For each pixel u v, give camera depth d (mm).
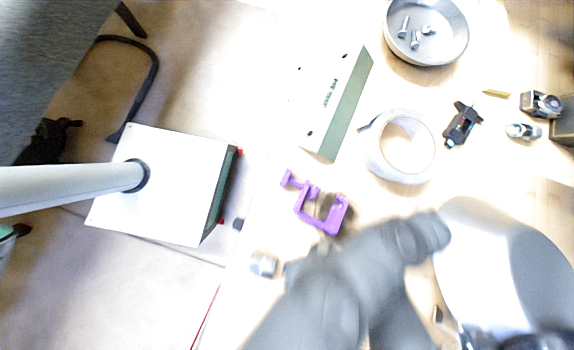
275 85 1332
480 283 212
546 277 210
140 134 912
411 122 294
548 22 398
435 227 94
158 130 921
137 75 1285
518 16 397
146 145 902
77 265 1023
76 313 976
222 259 1072
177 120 1233
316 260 78
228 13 1441
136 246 1060
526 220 302
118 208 834
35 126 633
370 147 268
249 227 274
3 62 515
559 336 178
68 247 1038
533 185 315
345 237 279
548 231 300
